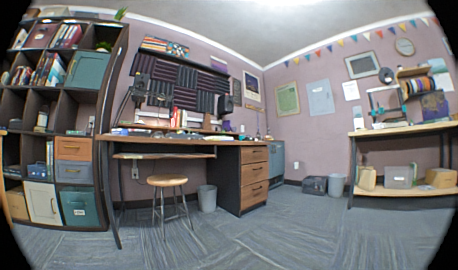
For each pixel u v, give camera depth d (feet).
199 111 5.459
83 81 1.885
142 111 4.041
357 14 2.713
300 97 6.618
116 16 2.477
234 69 7.061
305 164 6.228
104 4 2.317
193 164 5.147
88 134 2.256
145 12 3.549
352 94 4.355
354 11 2.653
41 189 0.966
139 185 3.751
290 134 7.084
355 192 2.857
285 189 6.104
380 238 1.203
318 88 5.741
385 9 1.619
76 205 1.540
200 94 5.534
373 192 2.421
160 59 4.472
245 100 7.382
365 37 3.310
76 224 1.440
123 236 1.991
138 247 1.813
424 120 1.340
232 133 5.520
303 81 6.435
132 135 2.223
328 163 5.249
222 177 4.399
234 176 3.905
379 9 1.824
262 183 4.269
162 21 4.282
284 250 1.991
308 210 3.572
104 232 1.848
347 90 4.537
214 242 2.427
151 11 3.594
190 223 2.866
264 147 4.459
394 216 1.514
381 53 2.875
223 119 6.286
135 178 3.455
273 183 6.486
